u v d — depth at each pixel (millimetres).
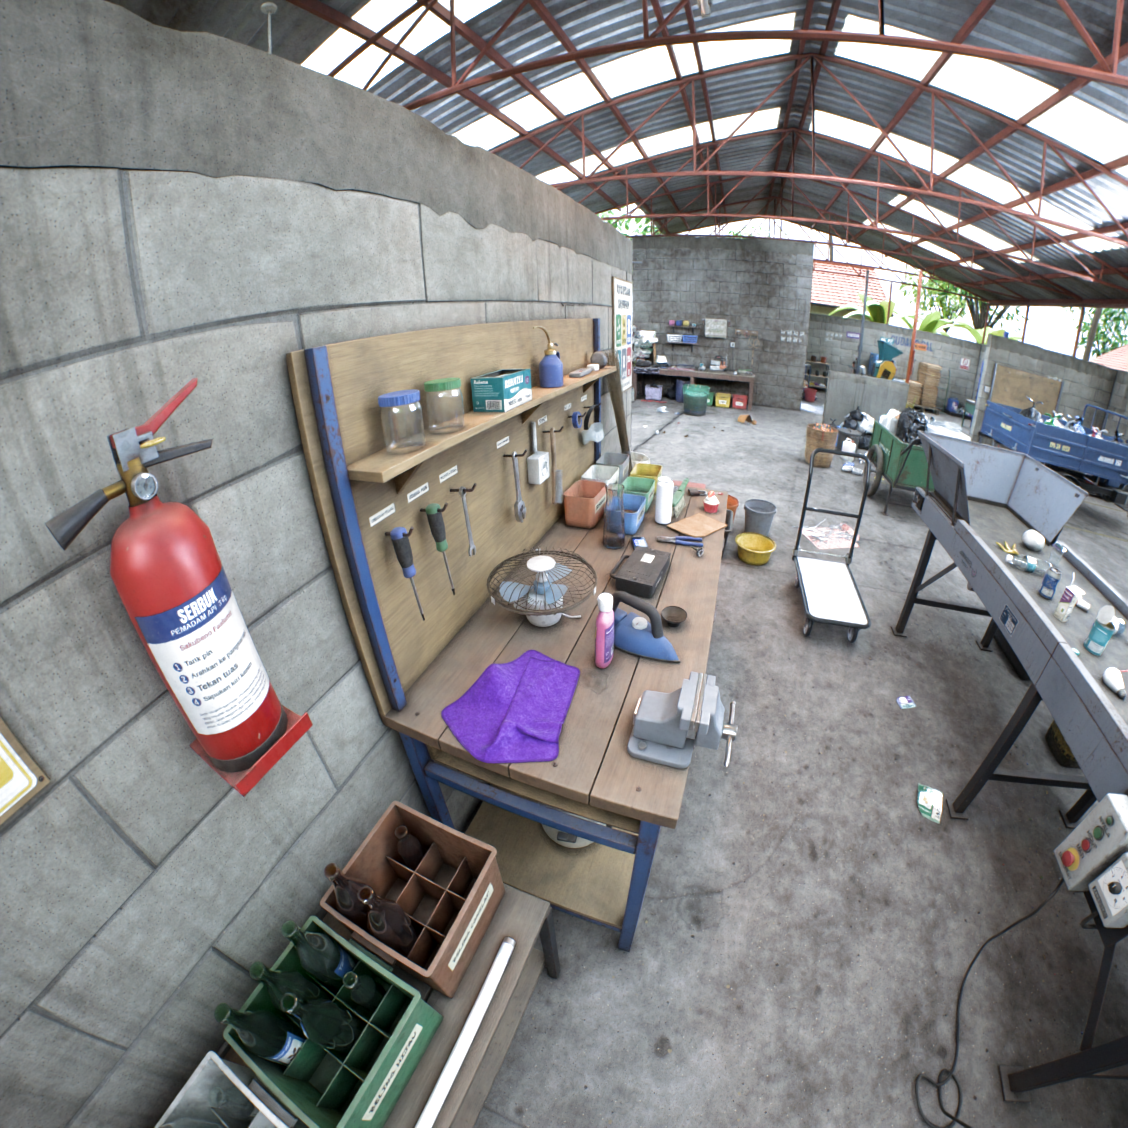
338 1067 508
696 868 1360
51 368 291
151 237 355
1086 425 4737
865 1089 667
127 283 346
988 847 1155
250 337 532
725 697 2061
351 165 605
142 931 398
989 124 2607
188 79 313
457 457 1069
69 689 345
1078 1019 577
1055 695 909
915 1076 650
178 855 476
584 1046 899
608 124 4543
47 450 303
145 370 398
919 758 1585
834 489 4434
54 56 180
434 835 836
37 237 237
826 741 1761
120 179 296
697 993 1001
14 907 244
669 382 9124
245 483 574
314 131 514
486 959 722
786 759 1713
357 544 764
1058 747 1358
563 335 1567
